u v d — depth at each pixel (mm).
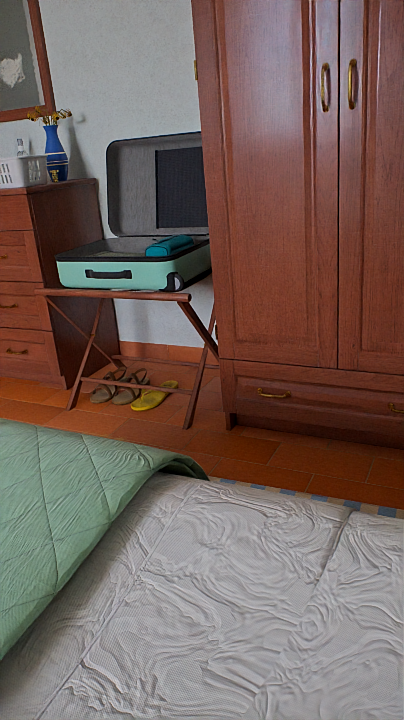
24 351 2391
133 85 2230
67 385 2403
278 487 1603
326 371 1681
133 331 2676
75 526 620
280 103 1465
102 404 2238
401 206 1426
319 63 1389
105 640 524
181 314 2521
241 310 1735
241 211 1619
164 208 2300
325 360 1669
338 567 557
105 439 812
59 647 524
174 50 2109
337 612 515
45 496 683
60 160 2312
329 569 557
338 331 1634
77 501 659
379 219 1461
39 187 2131
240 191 1599
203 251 2039
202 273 2137
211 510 657
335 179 1472
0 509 684
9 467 760
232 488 711
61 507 655
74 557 581
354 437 1791
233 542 606
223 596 550
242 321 1747
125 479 686
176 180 2255
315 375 1702
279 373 1754
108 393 2264
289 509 650
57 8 2254
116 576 593
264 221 1600
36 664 509
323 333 1641
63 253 2083
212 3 1450
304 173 1503
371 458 1704
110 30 2190
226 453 1803
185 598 555
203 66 1516
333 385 1689
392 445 1743
